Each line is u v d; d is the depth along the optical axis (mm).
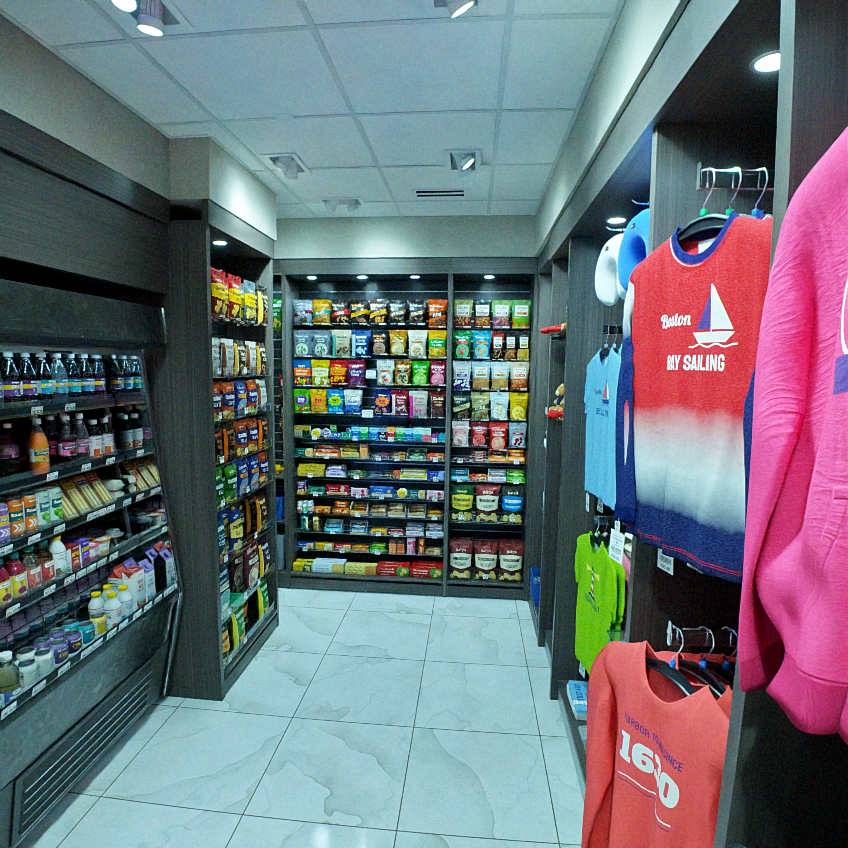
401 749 2451
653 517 1261
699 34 1028
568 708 2576
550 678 2853
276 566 3567
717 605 1465
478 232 3779
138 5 1593
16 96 1614
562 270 3128
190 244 2526
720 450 1056
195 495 2663
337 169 2902
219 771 2284
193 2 1519
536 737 2540
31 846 1860
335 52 1787
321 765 2339
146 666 2520
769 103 1217
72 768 2046
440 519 4396
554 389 3207
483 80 1960
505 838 1970
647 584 1477
